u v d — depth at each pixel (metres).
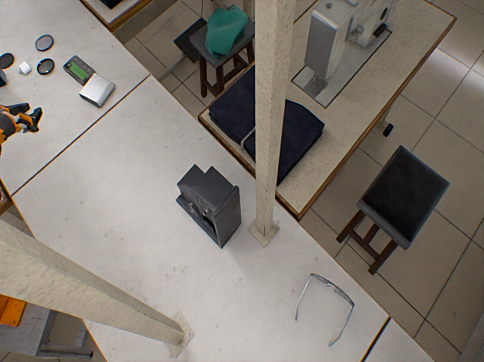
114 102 1.331
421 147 2.009
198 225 1.094
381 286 1.696
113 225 1.113
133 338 0.963
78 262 1.067
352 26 1.091
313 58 1.162
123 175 1.190
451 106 2.116
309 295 0.981
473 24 2.391
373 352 0.910
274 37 0.422
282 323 0.955
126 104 1.323
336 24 1.011
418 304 1.650
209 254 1.051
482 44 2.309
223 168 1.176
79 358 1.525
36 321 1.271
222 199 0.894
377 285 1.699
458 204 1.848
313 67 1.190
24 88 1.394
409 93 2.178
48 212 1.148
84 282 0.396
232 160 1.187
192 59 2.329
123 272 1.045
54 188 1.186
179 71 2.386
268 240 1.053
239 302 0.986
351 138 1.193
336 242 1.804
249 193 1.129
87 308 0.431
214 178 0.922
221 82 1.958
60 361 1.645
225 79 2.144
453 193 1.876
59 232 1.115
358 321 0.944
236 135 1.169
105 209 1.139
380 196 1.377
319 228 1.842
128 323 0.569
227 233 1.015
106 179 1.187
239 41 1.844
